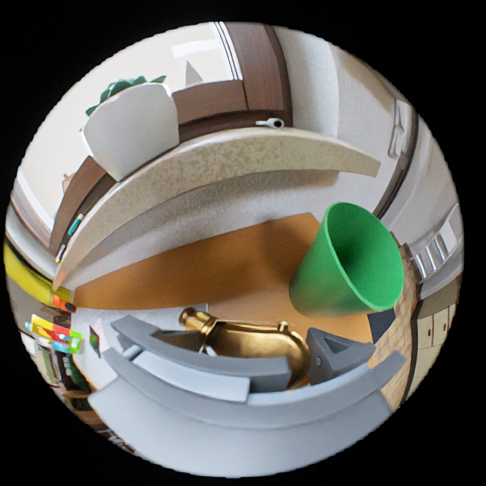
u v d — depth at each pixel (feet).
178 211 0.440
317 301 0.199
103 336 0.326
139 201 0.179
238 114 0.344
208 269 0.503
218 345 0.252
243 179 0.392
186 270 0.518
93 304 0.476
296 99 0.219
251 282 0.445
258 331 0.236
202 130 0.394
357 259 0.235
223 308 0.408
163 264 0.558
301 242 0.494
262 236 0.546
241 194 0.446
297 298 0.308
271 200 0.495
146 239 0.506
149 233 0.483
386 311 1.366
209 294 0.445
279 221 0.577
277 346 0.190
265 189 0.443
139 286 0.510
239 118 0.365
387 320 1.180
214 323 0.285
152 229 0.471
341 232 0.246
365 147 0.203
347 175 0.383
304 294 0.253
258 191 0.446
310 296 0.224
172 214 0.443
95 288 0.562
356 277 0.236
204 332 0.270
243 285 0.444
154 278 0.522
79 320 0.370
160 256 0.590
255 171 0.194
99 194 0.415
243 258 0.504
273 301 0.392
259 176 0.390
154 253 0.606
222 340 0.257
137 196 0.169
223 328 0.280
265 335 0.219
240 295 0.425
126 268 0.598
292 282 0.363
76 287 0.649
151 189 0.170
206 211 0.478
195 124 0.355
